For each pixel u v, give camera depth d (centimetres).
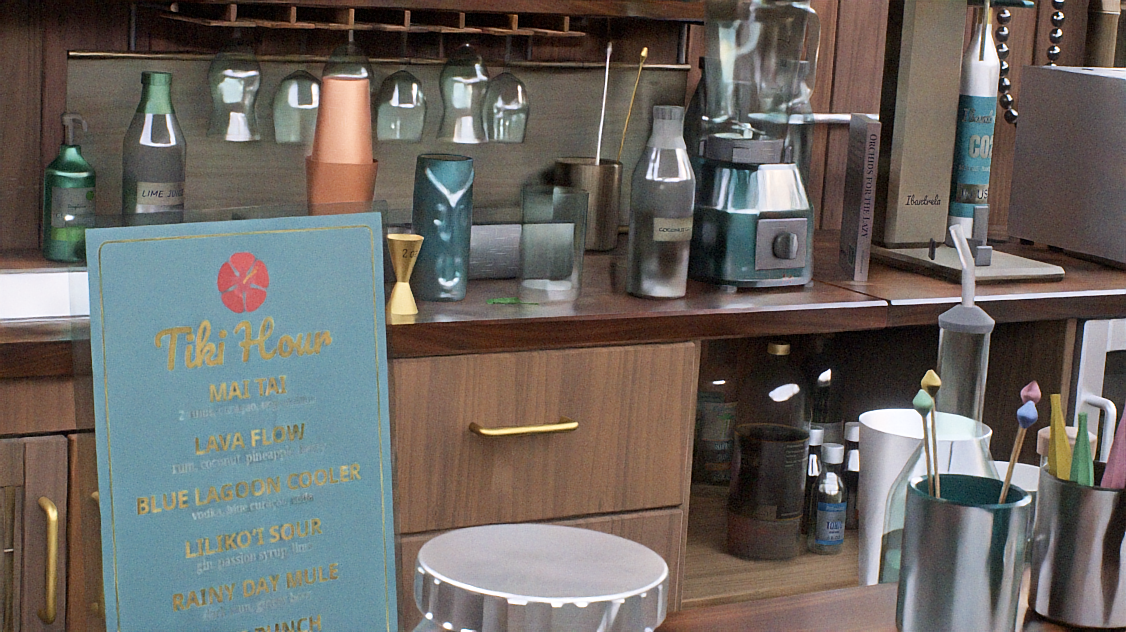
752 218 289.2
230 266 83.4
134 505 80.8
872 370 352.3
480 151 322.2
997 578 102.7
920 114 321.3
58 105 287.7
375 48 310.5
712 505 335.6
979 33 325.2
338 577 87.6
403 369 254.1
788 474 304.3
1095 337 314.4
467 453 260.9
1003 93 374.9
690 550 310.3
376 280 88.4
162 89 281.4
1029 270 314.0
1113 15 375.9
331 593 87.4
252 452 84.4
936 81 321.6
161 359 81.4
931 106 322.0
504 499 265.0
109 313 79.7
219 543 83.5
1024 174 353.1
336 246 86.9
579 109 329.9
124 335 80.2
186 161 298.2
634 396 272.2
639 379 272.1
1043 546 108.9
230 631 84.0
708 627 105.0
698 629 104.6
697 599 288.0
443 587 66.7
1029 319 304.8
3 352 227.4
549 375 264.9
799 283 295.9
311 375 86.3
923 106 321.3
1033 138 350.8
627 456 273.5
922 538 103.3
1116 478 110.6
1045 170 348.5
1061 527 107.7
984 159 327.1
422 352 254.1
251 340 84.2
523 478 265.9
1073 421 316.2
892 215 323.0
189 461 82.4
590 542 71.5
